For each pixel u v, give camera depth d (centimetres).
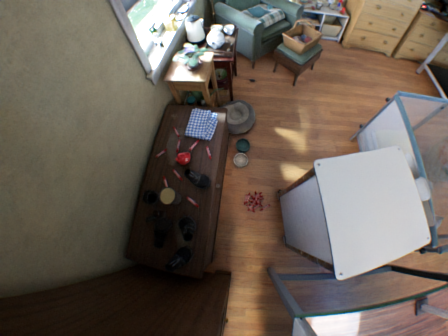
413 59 212.5
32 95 38.9
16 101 33.8
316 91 191.1
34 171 39.5
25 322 15.3
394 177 57.1
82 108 60.1
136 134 99.9
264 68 212.5
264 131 168.7
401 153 61.9
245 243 119.3
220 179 126.2
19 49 32.5
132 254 78.2
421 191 51.5
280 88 195.1
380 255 43.2
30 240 33.6
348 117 171.6
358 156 63.3
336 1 217.6
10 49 29.8
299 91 191.9
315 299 91.9
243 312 91.3
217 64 145.6
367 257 43.7
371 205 53.0
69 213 51.5
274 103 184.9
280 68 211.6
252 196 134.7
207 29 160.4
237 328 84.5
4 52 28.3
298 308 46.5
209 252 97.9
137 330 31.1
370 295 86.0
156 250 80.1
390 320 31.8
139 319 36.8
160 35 127.8
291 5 183.3
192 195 96.2
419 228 45.0
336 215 52.9
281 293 63.0
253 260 112.2
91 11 56.3
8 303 16.9
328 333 34.1
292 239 95.6
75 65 54.3
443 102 94.4
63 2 43.1
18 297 21.0
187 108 127.8
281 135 165.6
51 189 45.2
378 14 176.5
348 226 50.4
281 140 162.9
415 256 94.0
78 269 49.6
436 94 182.6
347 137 160.0
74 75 54.6
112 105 78.0
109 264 68.7
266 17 183.6
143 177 108.4
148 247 80.8
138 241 82.3
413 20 171.8
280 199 125.6
